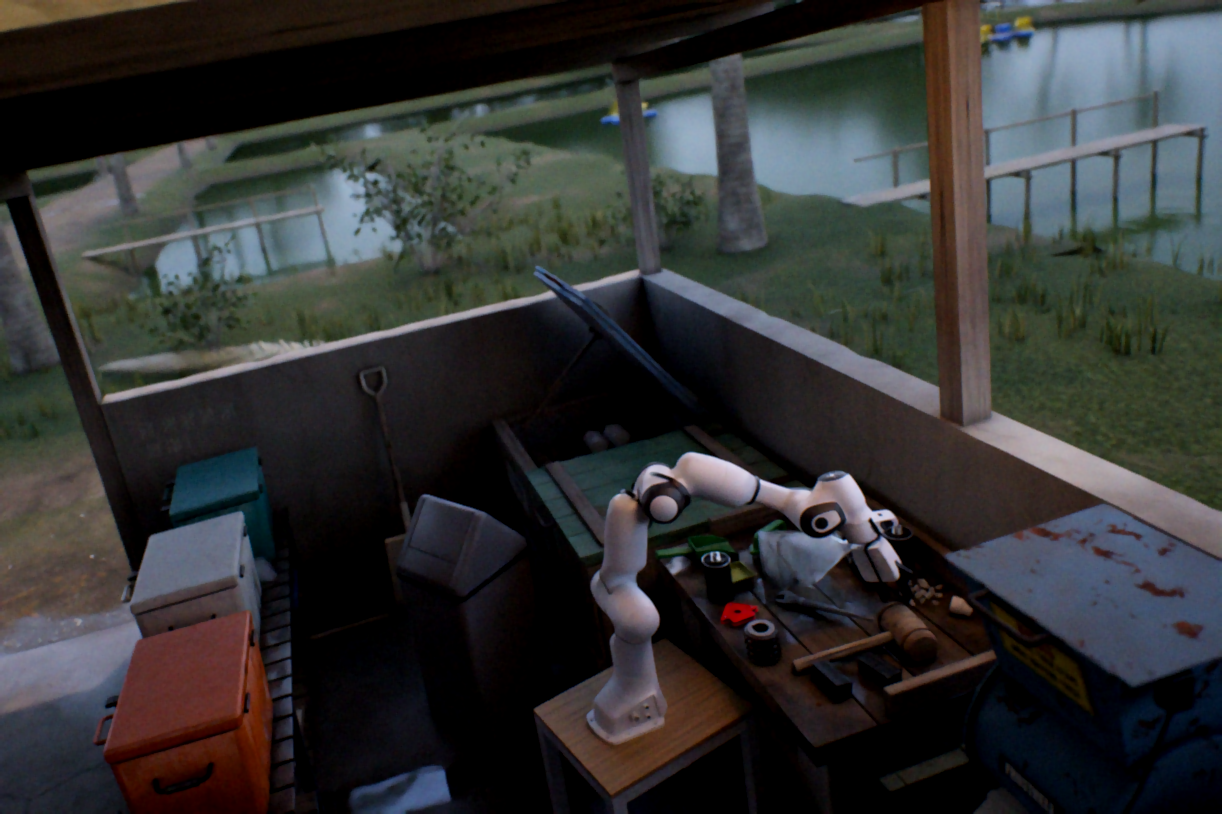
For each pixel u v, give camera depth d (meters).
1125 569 1.581
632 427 4.450
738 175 9.300
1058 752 1.604
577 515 3.262
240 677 2.447
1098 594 1.533
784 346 3.274
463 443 4.512
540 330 4.465
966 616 2.389
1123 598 1.512
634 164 4.378
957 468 2.497
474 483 4.580
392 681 3.751
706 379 4.036
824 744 2.067
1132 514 1.954
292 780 2.530
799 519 2.295
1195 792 1.513
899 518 2.716
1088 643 1.429
